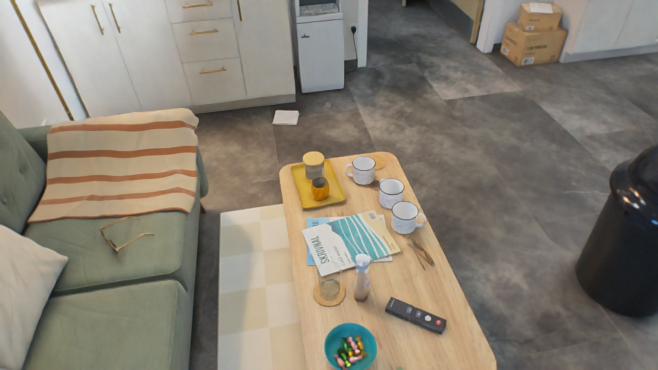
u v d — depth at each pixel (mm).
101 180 1701
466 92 3015
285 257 1942
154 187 1663
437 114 2812
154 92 2711
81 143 1729
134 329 1206
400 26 3983
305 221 1531
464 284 1802
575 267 1845
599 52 3292
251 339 1643
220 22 2501
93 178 1702
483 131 2645
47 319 1240
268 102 2970
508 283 1797
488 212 2116
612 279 1599
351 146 2579
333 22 2748
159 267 1380
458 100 2936
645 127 2614
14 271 1185
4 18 2024
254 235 2052
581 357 1545
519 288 1776
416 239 1395
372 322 1218
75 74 2551
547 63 3305
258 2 2464
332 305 1259
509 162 2406
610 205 1543
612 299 1643
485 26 3389
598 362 1528
